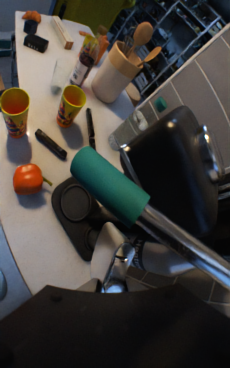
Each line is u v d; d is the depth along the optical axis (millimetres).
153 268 148
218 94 261
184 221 80
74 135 473
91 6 1217
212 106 282
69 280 286
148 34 338
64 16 1320
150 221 53
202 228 70
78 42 725
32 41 470
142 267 166
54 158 402
